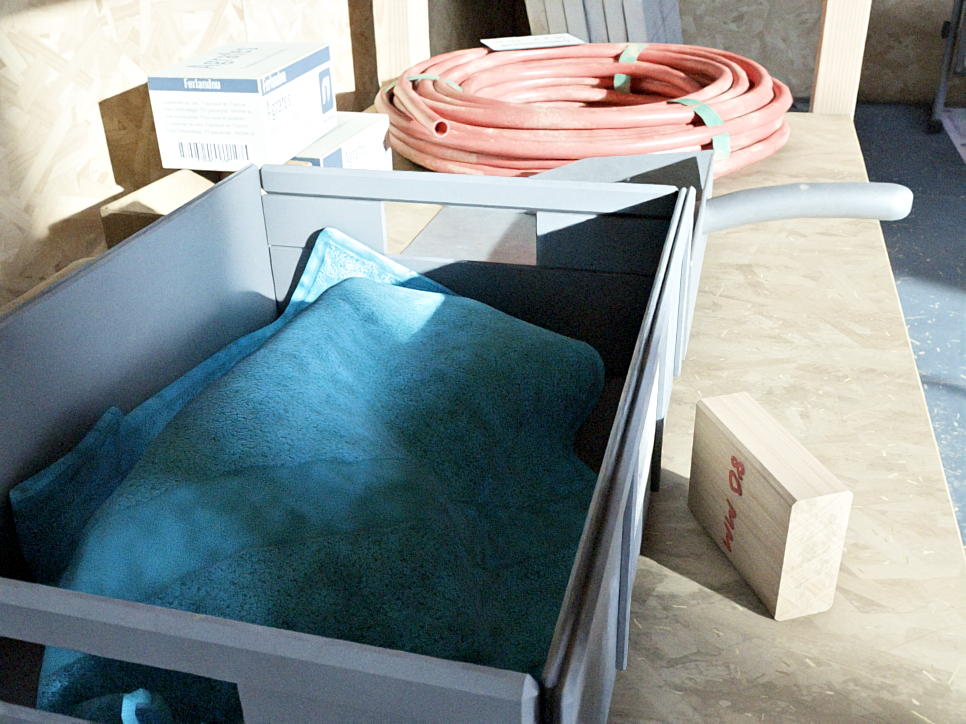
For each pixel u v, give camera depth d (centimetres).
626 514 32.6
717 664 37.2
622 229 52.3
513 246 76.5
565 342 48.6
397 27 119.7
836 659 37.3
